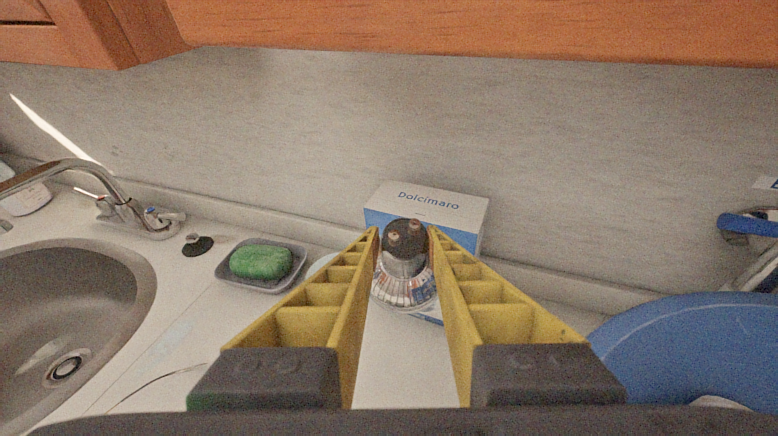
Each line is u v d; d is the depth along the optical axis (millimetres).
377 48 132
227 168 488
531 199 344
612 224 331
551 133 294
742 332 236
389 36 127
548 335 79
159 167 550
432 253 153
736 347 243
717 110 242
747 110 236
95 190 664
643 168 286
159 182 581
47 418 333
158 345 391
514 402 58
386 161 378
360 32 130
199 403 58
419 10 118
